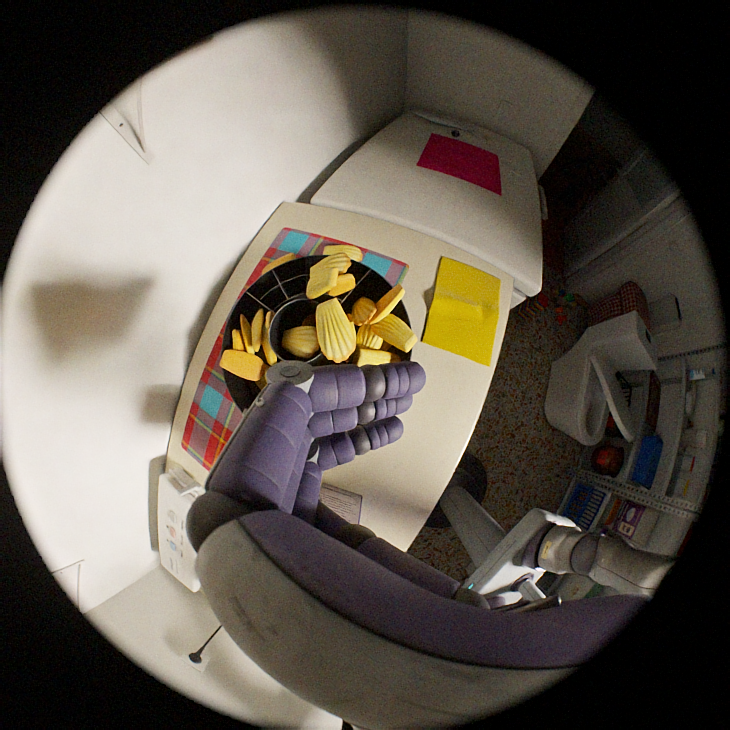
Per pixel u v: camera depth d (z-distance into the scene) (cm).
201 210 24.5
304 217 39.9
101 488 17.0
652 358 42.6
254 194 33.0
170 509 27.6
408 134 44.4
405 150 43.1
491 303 35.2
